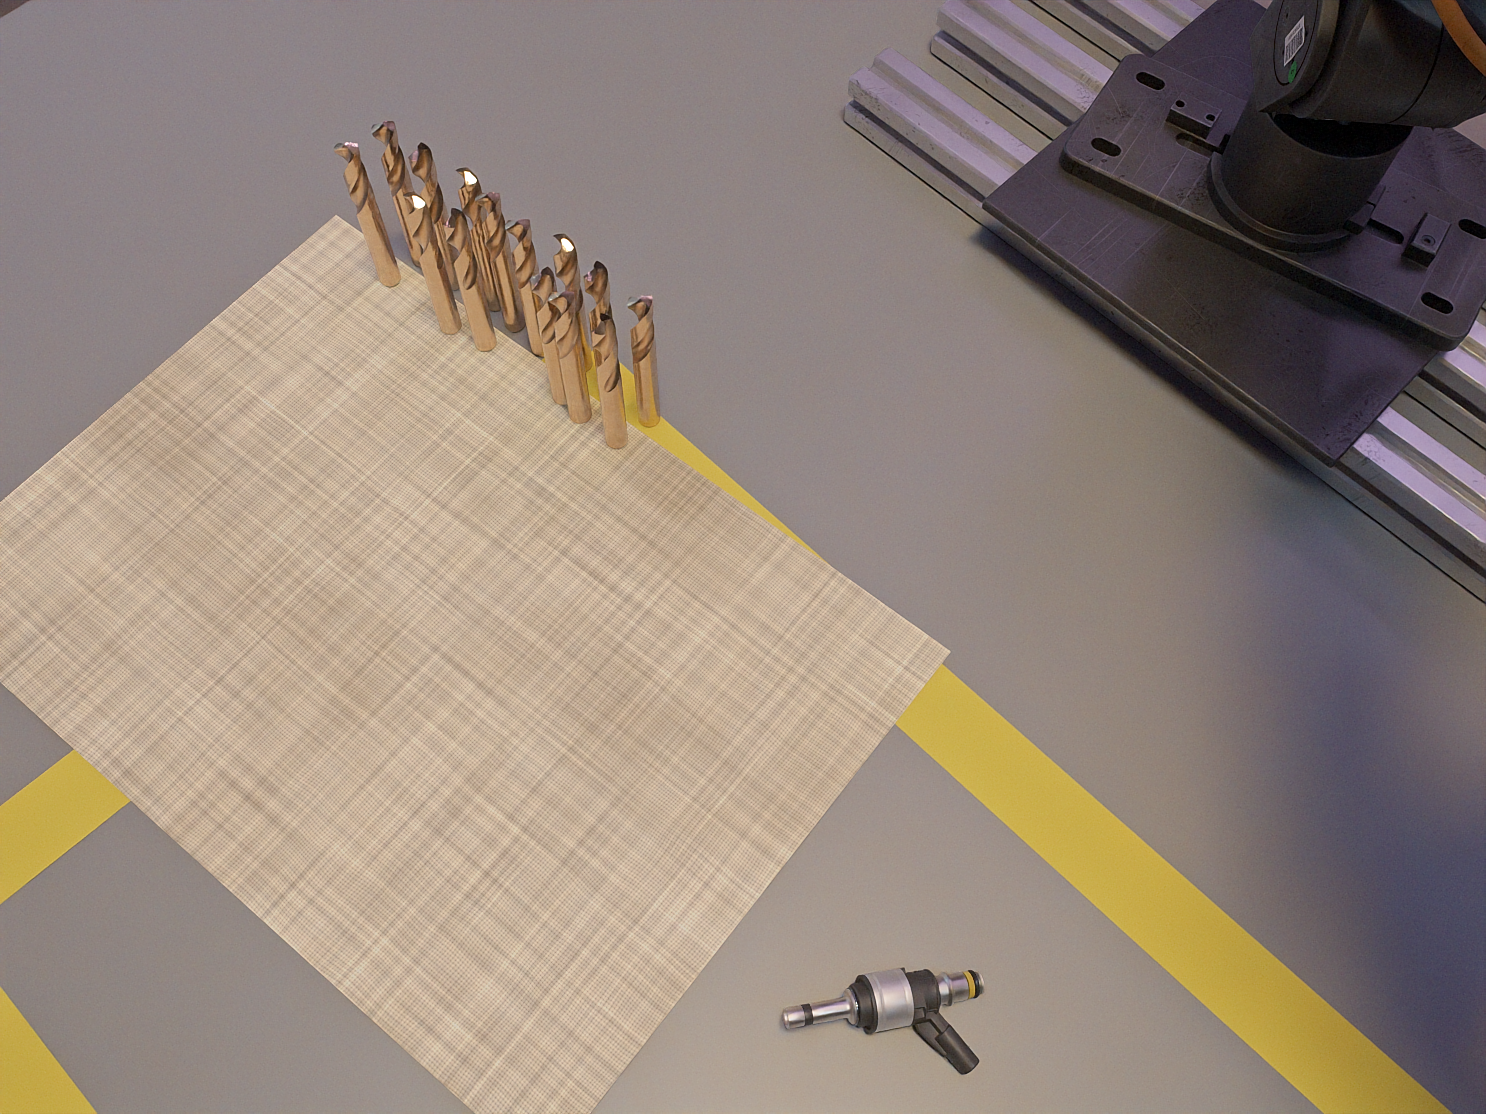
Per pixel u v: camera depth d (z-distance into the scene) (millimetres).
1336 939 523
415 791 539
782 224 662
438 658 563
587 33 712
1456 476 575
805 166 677
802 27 717
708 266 651
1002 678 565
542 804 538
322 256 647
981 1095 497
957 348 634
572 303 534
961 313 642
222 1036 500
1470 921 526
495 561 582
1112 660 569
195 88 692
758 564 583
